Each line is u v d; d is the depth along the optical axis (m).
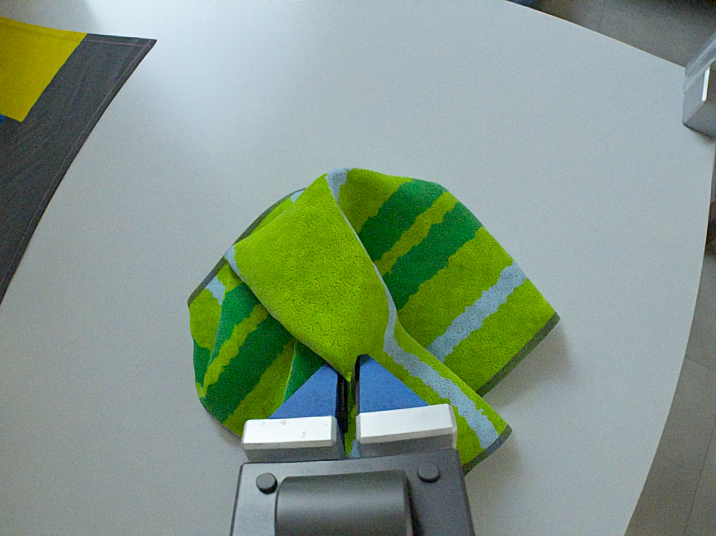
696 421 0.820
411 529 0.098
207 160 0.264
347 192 0.205
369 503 0.094
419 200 0.206
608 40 0.258
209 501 0.204
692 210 0.216
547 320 0.198
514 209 0.230
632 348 0.200
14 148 0.303
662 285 0.207
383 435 0.125
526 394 0.202
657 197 0.221
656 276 0.208
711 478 0.777
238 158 0.261
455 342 0.204
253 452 0.128
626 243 0.216
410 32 0.276
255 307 0.217
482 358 0.200
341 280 0.175
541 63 0.257
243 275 0.197
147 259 0.249
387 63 0.269
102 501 0.208
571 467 0.188
